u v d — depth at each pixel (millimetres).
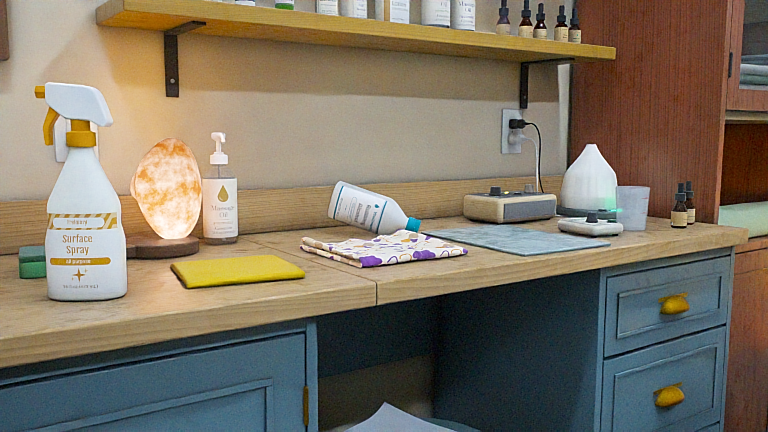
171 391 833
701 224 1581
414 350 1655
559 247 1219
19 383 744
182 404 838
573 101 1906
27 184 1173
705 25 1581
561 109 1911
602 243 1266
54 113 831
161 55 1279
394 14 1419
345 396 1594
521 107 1811
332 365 1525
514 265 1113
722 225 1566
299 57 1440
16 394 736
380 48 1519
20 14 1142
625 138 1776
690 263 1450
